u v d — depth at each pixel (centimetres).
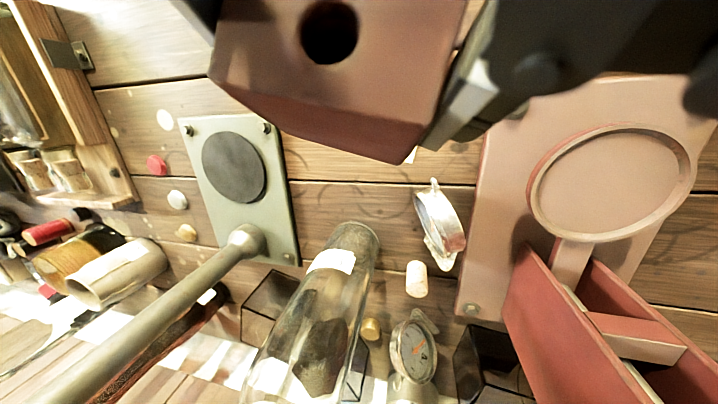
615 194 17.2
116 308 58.1
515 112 19.0
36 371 43.8
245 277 39.6
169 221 39.0
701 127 16.9
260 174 28.6
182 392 39.1
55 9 28.5
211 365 46.9
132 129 33.0
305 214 31.0
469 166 23.2
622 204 17.3
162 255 42.5
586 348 14.5
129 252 39.1
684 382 13.3
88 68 30.4
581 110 18.3
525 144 20.2
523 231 23.2
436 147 6.6
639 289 23.6
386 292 32.7
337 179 27.7
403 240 28.6
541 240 23.1
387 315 34.4
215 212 33.9
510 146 20.6
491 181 22.1
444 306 31.0
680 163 15.5
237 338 48.4
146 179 36.4
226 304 44.5
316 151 26.9
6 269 58.5
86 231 43.7
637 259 21.5
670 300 23.3
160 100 29.8
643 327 14.4
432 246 25.8
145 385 40.5
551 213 18.8
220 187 31.2
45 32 27.7
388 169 25.5
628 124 15.2
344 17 5.1
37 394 14.8
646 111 17.3
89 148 35.5
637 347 13.9
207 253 39.7
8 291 71.3
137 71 28.9
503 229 23.7
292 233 31.7
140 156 34.7
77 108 30.7
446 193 24.9
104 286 35.0
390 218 27.9
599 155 16.5
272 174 28.6
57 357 46.2
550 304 18.3
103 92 31.7
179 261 42.9
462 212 25.3
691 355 13.0
